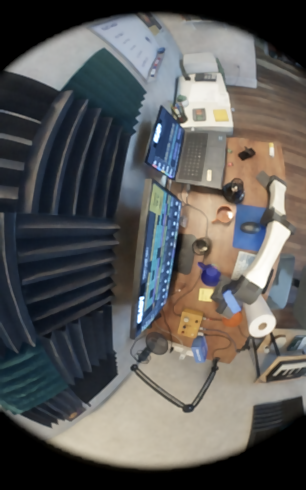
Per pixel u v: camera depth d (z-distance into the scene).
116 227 0.410
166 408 0.461
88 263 0.332
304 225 0.870
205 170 0.541
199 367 0.878
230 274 0.646
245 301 0.300
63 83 0.123
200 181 0.557
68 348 0.267
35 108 0.102
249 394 0.431
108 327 0.450
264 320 0.379
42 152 0.159
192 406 0.311
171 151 0.527
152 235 0.391
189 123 0.641
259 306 0.451
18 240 0.176
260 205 0.554
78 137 0.233
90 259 0.347
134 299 0.383
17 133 0.106
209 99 0.549
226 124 0.545
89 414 0.298
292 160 0.834
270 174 0.504
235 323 0.600
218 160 0.509
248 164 0.554
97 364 0.382
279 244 0.268
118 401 0.485
